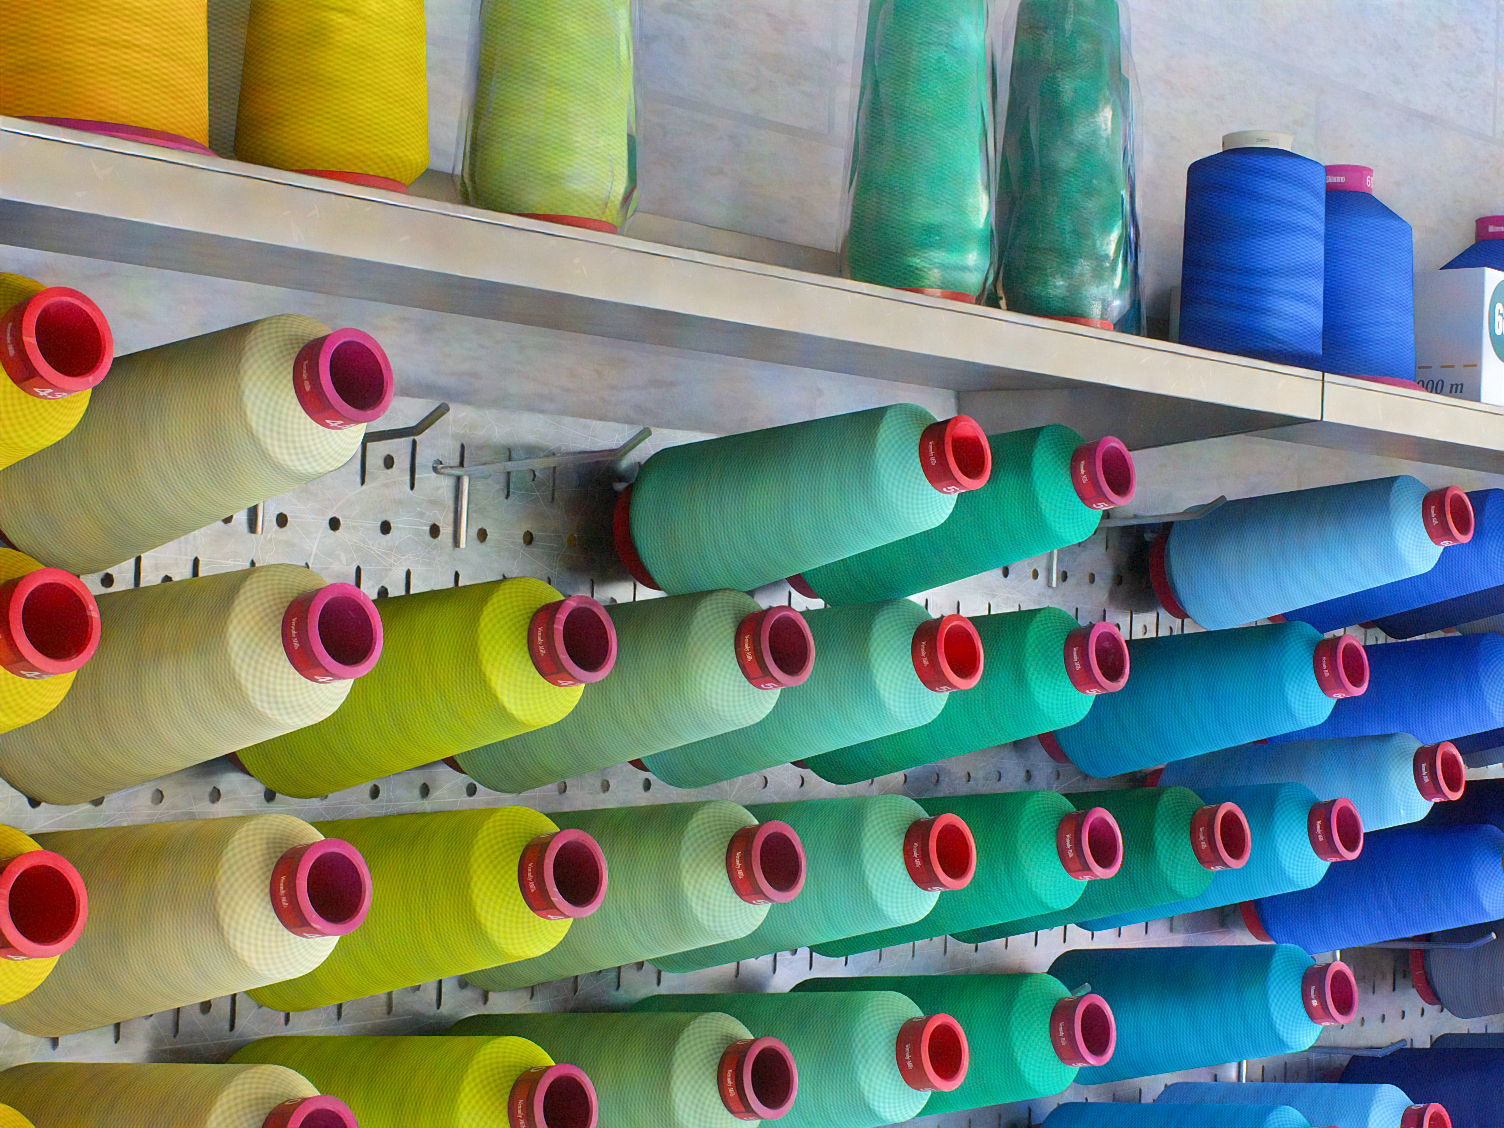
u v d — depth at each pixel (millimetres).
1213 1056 1294
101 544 875
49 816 938
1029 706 1119
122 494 851
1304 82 1612
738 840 961
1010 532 1130
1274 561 1383
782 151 1255
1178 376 1139
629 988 1157
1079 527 1127
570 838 886
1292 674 1267
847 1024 1042
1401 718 1449
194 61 784
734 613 970
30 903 757
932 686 1040
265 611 812
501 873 884
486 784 1041
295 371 811
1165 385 1132
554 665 881
